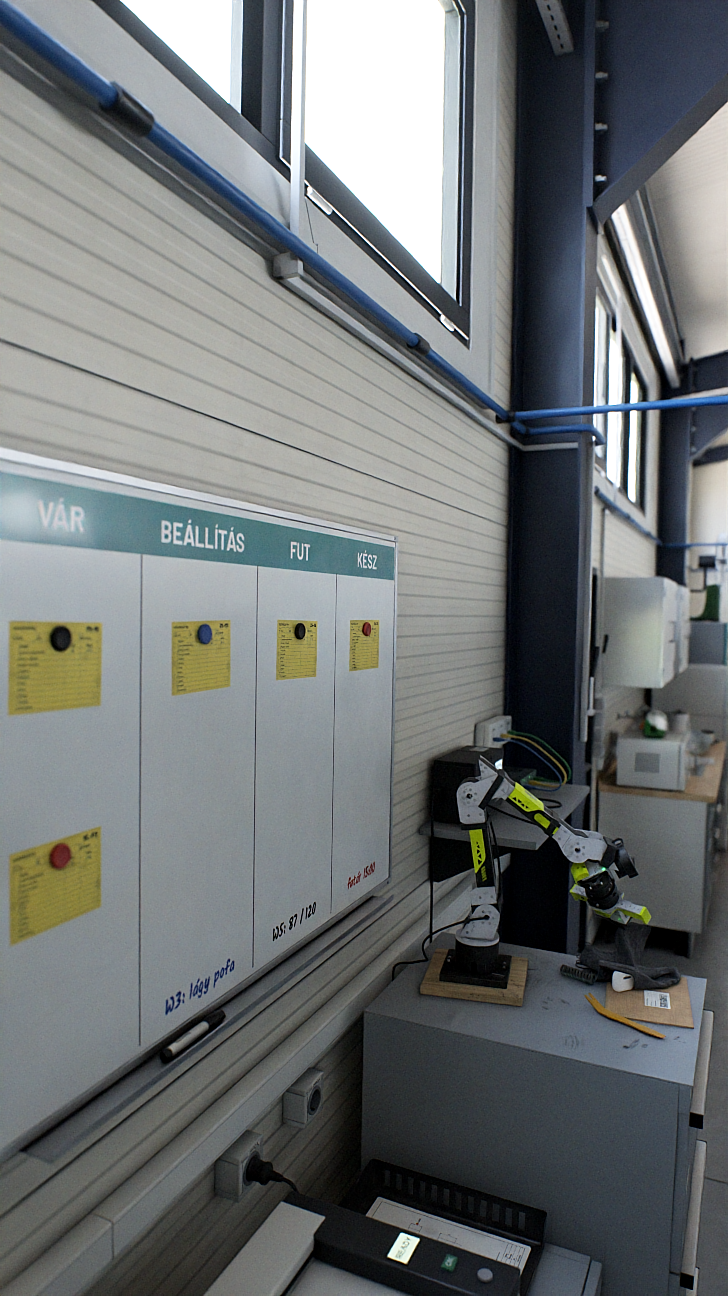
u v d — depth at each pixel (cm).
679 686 660.1
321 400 159.9
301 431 153.2
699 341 733.1
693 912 448.2
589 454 280.4
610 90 274.2
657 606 452.0
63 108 98.2
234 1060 139.5
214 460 128.9
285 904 150.4
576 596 273.7
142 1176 115.5
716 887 570.1
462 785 178.5
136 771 112.4
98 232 104.4
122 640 109.1
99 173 104.2
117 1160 113.3
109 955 108.5
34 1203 99.5
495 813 230.2
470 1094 158.2
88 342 103.6
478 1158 157.8
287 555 147.0
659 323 543.4
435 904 229.2
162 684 116.8
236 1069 140.0
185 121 116.4
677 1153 142.7
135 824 112.5
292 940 153.1
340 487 168.5
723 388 702.5
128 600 109.9
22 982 95.3
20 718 94.0
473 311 240.6
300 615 152.0
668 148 268.9
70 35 95.7
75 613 101.3
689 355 767.0
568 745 286.6
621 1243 146.7
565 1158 150.7
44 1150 95.6
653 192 470.7
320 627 159.2
